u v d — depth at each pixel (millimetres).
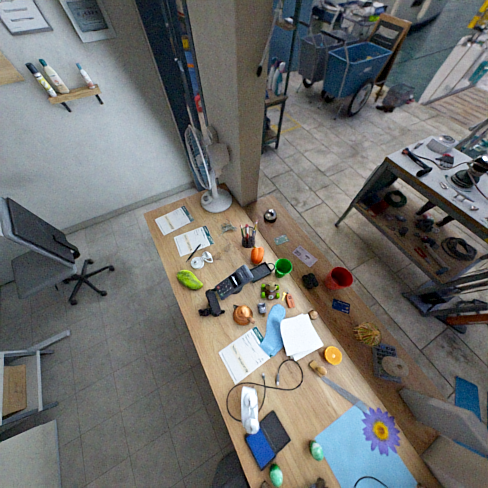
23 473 996
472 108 3210
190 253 879
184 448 1234
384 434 580
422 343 1525
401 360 621
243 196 948
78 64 1101
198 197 1041
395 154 1296
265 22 442
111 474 1178
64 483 1160
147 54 1240
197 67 693
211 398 1356
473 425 432
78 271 1811
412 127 2943
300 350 665
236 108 584
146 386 1389
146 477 1172
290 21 1627
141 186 1991
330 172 2463
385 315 1627
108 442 1247
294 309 761
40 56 1046
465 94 3435
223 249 889
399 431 587
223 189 1049
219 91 632
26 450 1049
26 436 1077
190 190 2309
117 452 1224
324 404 619
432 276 1394
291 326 702
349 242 1968
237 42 446
